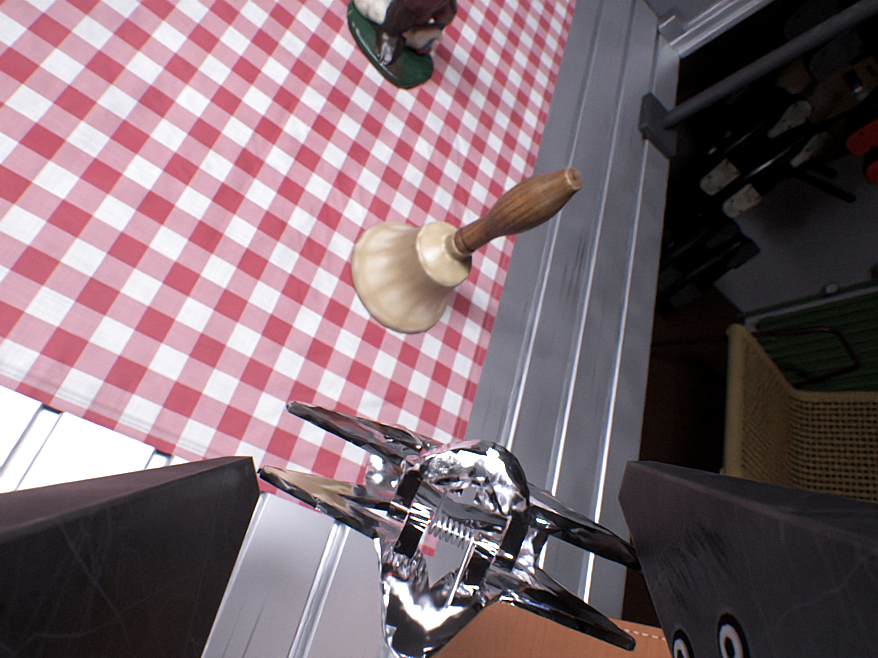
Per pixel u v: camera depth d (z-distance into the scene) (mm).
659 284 1877
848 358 2110
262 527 312
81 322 282
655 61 757
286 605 310
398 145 438
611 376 540
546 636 288
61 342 275
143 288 304
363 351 376
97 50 319
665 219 1957
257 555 307
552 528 110
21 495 68
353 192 402
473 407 422
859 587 52
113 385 284
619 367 541
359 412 364
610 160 623
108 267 296
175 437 296
